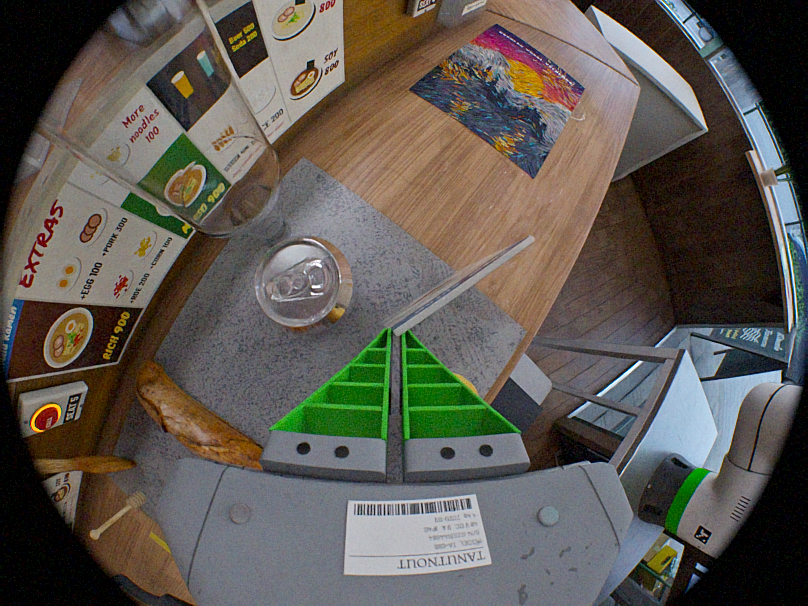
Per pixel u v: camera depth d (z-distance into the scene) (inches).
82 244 4.51
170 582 8.03
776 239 22.52
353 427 3.93
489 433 3.83
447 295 5.88
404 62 12.59
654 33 30.72
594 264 54.48
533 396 43.68
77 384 5.99
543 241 12.87
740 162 28.14
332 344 10.96
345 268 6.75
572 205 13.39
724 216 36.81
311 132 11.54
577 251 13.19
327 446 3.07
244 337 10.42
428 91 12.59
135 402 9.20
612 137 14.65
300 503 2.25
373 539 1.98
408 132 12.24
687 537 8.14
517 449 3.06
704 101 29.79
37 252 3.08
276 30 5.66
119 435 8.79
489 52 13.58
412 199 12.00
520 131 13.24
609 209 57.10
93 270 5.30
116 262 6.15
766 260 28.53
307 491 2.38
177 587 8.07
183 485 2.11
